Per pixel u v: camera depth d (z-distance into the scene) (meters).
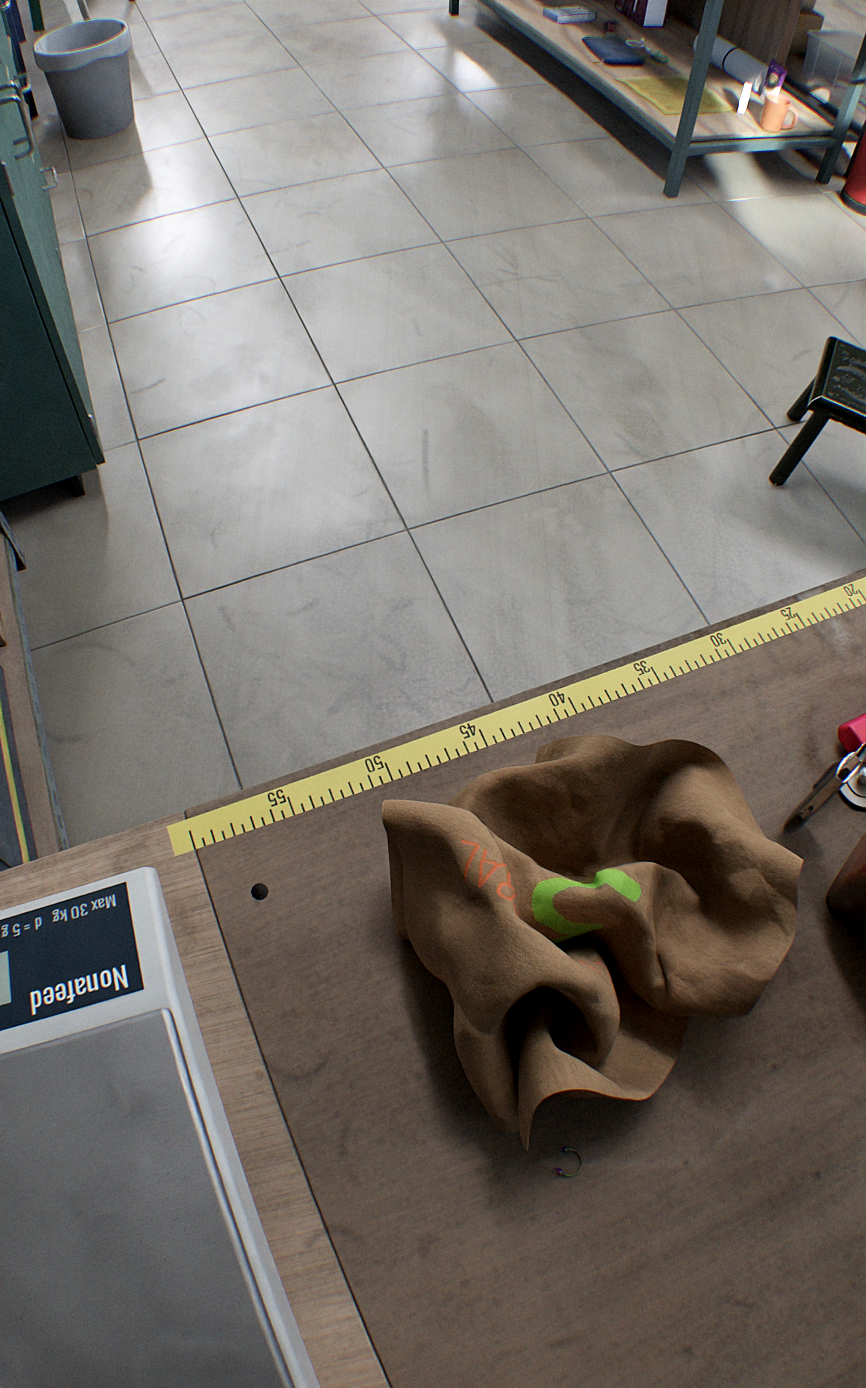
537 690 0.448
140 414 1.643
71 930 0.355
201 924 0.386
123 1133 0.294
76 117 2.162
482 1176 0.335
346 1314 0.306
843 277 1.959
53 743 1.298
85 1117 0.296
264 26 2.683
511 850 0.370
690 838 0.374
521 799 0.388
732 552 1.504
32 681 1.270
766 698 0.449
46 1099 0.298
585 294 1.856
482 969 0.311
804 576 1.484
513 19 2.391
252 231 1.962
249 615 1.417
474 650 1.394
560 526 1.520
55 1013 0.327
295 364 1.716
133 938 0.351
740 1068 0.357
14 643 1.268
